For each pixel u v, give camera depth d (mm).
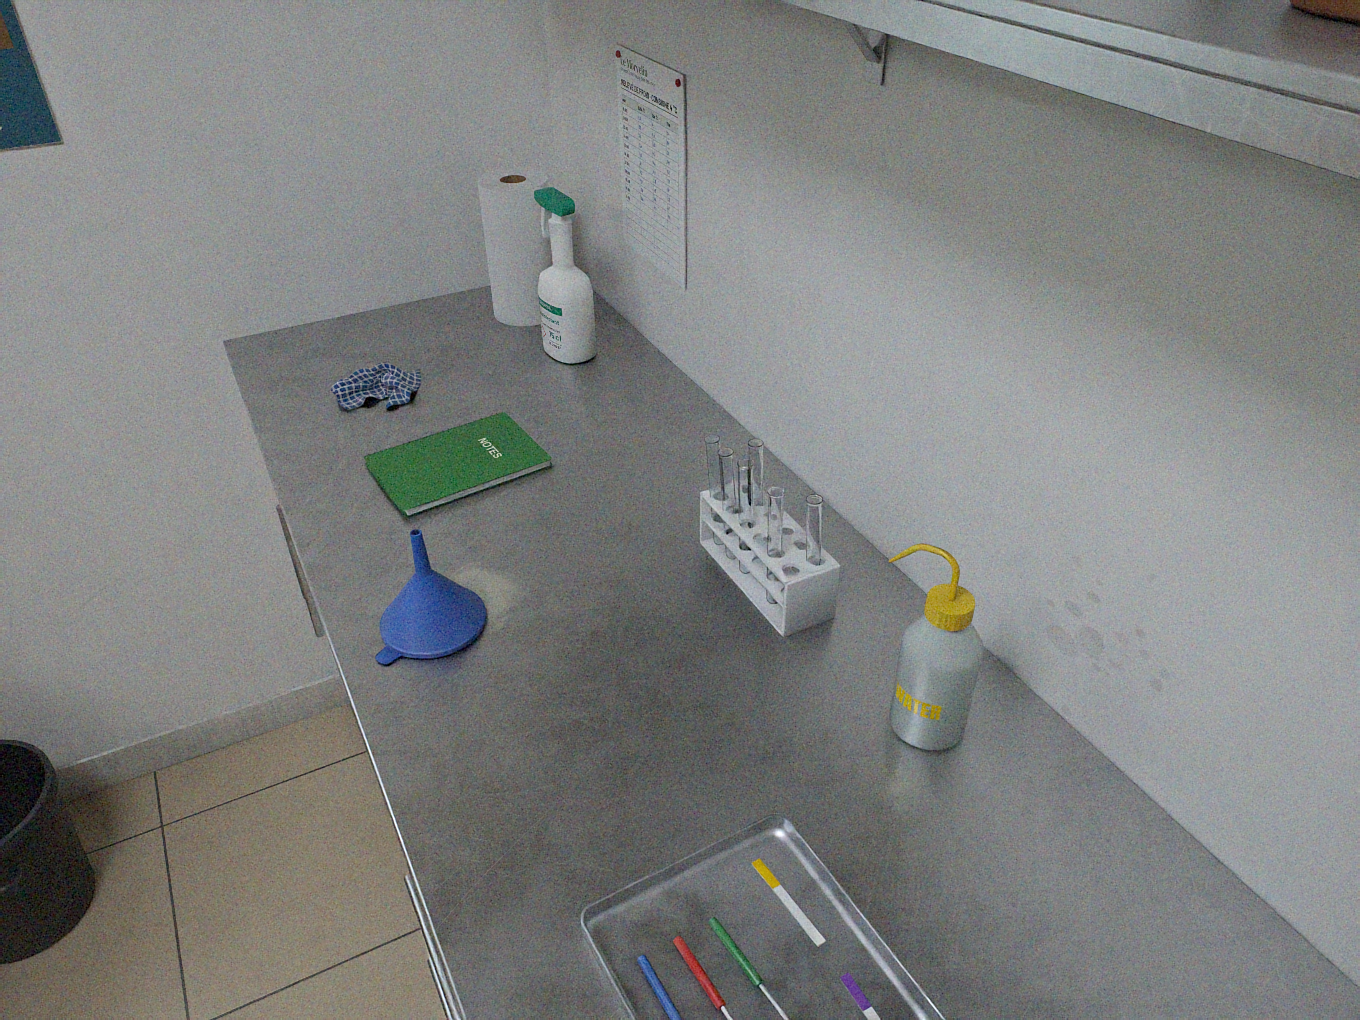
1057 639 989
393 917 1840
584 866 878
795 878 864
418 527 1268
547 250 1668
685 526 1266
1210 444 772
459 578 1188
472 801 934
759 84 1178
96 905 1864
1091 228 814
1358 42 418
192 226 1609
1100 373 847
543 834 904
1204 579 812
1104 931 826
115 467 1752
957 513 1073
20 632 1828
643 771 960
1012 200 880
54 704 1934
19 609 1805
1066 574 952
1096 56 470
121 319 1632
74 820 2014
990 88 867
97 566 1830
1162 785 918
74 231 1537
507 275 1665
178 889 1889
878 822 912
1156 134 738
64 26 1401
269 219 1657
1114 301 814
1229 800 853
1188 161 722
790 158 1164
